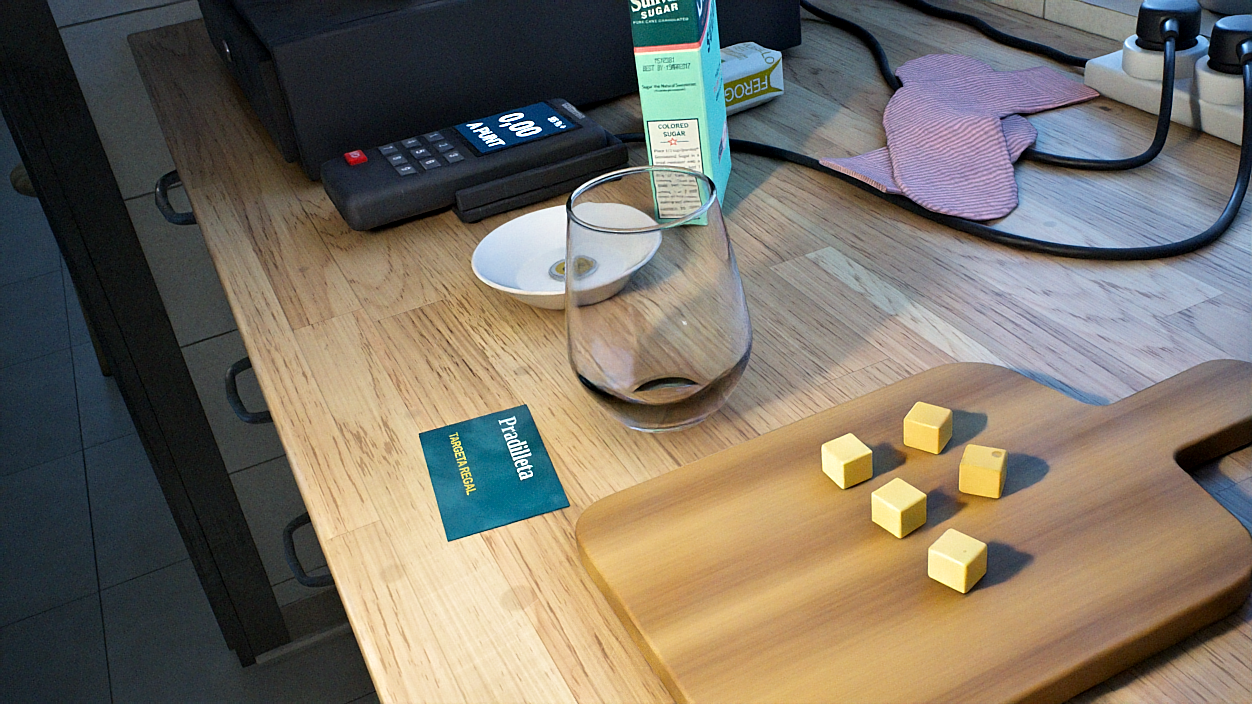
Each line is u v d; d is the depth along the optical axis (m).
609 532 0.473
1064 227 0.671
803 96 0.891
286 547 1.345
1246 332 0.563
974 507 0.459
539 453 0.547
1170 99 0.722
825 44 0.986
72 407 2.397
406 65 0.837
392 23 0.820
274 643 1.721
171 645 1.777
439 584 0.481
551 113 0.813
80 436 2.301
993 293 0.620
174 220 1.062
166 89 1.097
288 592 1.697
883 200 0.727
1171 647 0.409
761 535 0.460
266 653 1.722
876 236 0.689
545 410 0.578
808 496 0.477
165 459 1.523
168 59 1.181
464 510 0.518
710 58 0.690
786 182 0.766
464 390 0.602
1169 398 0.503
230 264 0.761
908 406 0.520
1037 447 0.486
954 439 0.497
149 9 1.288
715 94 0.704
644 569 0.452
